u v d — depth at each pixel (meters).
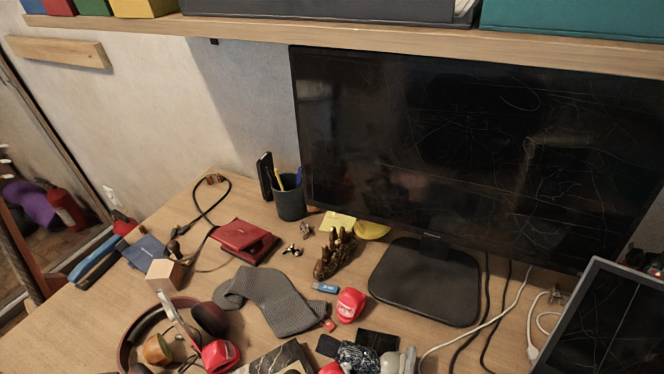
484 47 0.260
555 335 0.465
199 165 1.110
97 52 0.950
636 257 0.494
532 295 0.631
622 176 0.393
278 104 0.786
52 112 1.399
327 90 0.502
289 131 0.823
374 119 0.495
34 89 1.346
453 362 0.546
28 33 1.105
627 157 0.380
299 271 0.715
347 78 0.477
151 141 1.160
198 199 0.925
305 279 0.699
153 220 0.873
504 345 0.565
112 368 0.583
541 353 0.485
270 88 0.767
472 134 0.444
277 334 0.601
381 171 0.541
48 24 0.512
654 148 0.363
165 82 0.927
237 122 0.891
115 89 1.066
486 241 0.528
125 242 0.788
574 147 0.399
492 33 0.261
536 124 0.404
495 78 0.395
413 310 0.614
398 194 0.551
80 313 0.673
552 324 0.585
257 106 0.821
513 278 0.663
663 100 0.337
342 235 0.702
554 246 0.481
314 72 0.494
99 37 0.940
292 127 0.810
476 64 0.396
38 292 0.857
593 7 0.227
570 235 0.462
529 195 0.456
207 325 0.572
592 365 0.447
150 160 1.249
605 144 0.383
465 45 0.265
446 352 0.564
